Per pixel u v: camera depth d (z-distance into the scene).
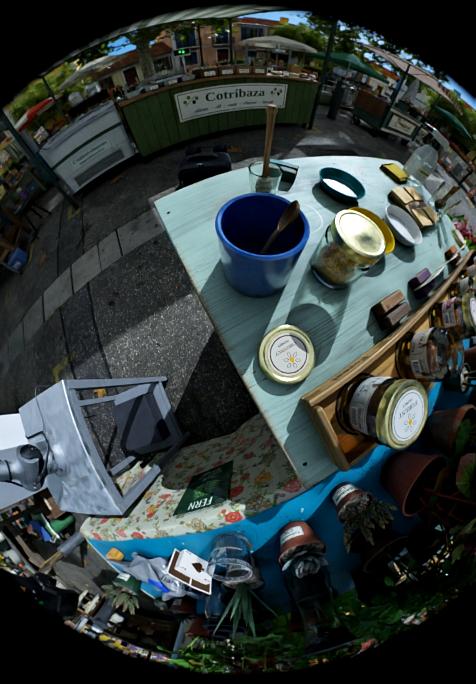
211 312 0.227
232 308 0.228
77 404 0.344
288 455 0.201
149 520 0.302
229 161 0.796
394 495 0.213
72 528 0.775
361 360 0.199
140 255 1.172
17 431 0.634
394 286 0.235
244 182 0.263
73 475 0.283
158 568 0.216
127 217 1.239
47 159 0.575
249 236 0.226
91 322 1.099
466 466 0.088
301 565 0.159
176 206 0.255
